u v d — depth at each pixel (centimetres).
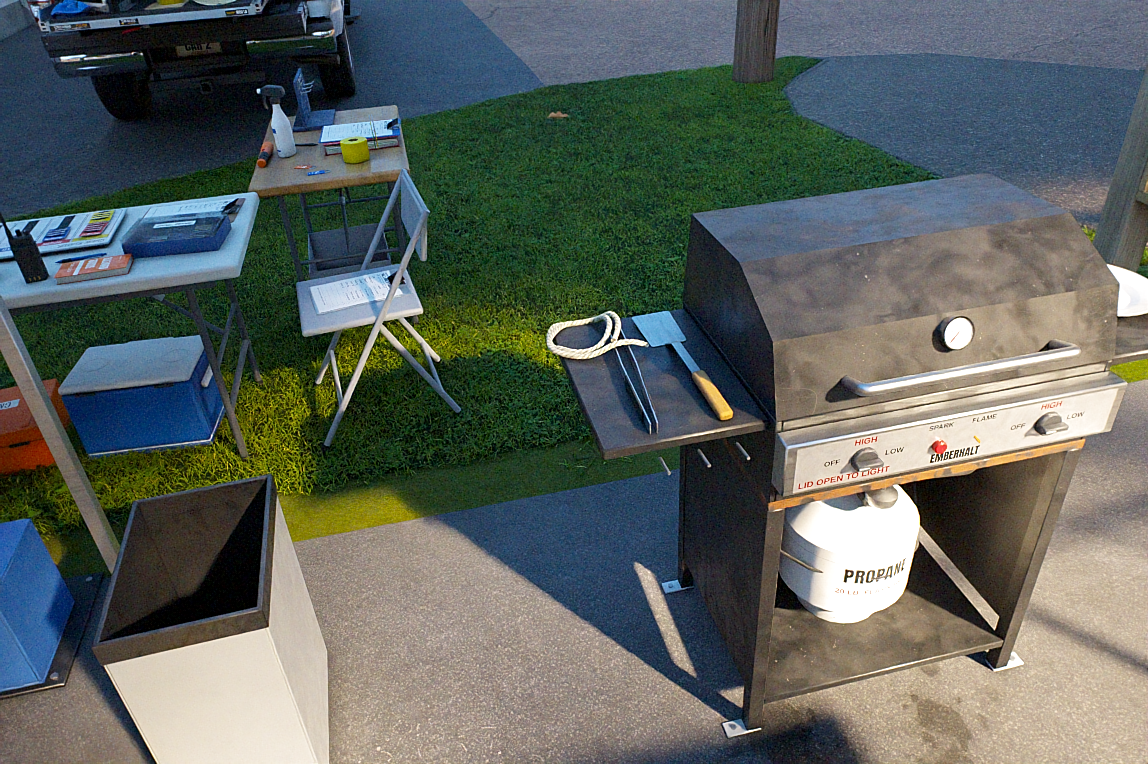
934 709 189.1
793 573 192.5
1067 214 155.2
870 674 185.7
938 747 181.3
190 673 151.8
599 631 213.2
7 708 202.9
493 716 193.8
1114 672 194.9
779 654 191.0
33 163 600.0
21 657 201.5
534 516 251.6
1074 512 240.7
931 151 517.0
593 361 162.2
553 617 218.0
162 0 502.2
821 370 139.5
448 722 193.1
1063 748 179.6
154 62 583.2
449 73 779.7
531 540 242.9
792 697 193.8
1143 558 224.4
